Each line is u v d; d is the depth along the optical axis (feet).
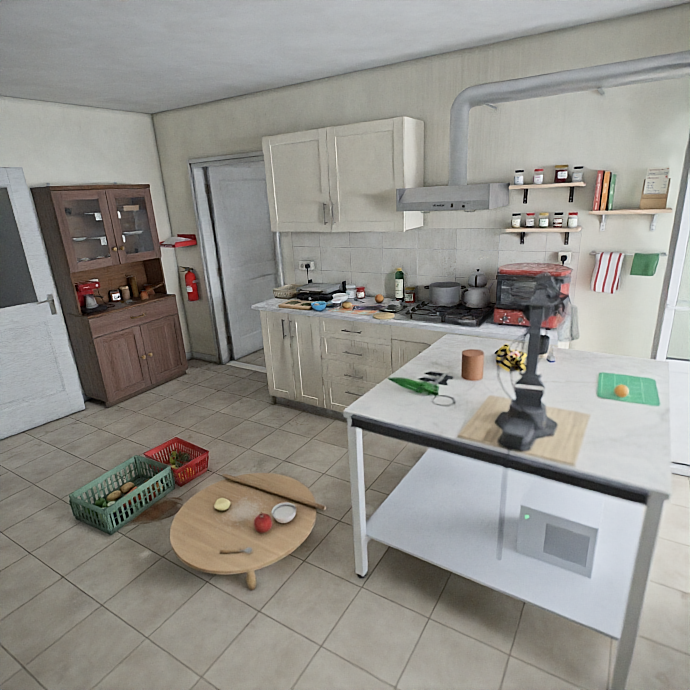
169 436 11.718
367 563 7.407
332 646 6.088
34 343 12.202
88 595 7.090
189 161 14.305
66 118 12.609
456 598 6.695
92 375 13.388
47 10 6.507
